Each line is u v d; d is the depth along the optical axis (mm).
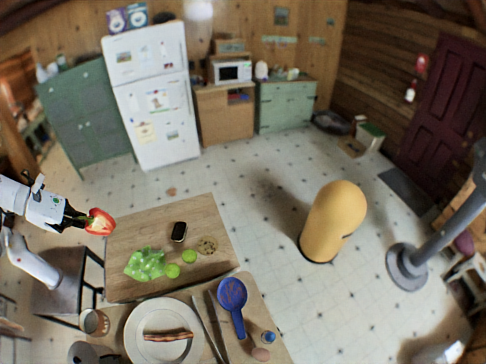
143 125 1854
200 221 869
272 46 2407
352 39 2477
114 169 2448
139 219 863
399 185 2260
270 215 1943
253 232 1802
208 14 1871
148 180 2288
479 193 713
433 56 1410
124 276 659
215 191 2168
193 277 683
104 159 2231
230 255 755
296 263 1578
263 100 2580
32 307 489
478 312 890
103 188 2179
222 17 1955
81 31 1352
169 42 1419
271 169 2443
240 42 2022
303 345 1101
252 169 2439
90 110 1765
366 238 1723
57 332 920
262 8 2005
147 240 786
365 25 2121
